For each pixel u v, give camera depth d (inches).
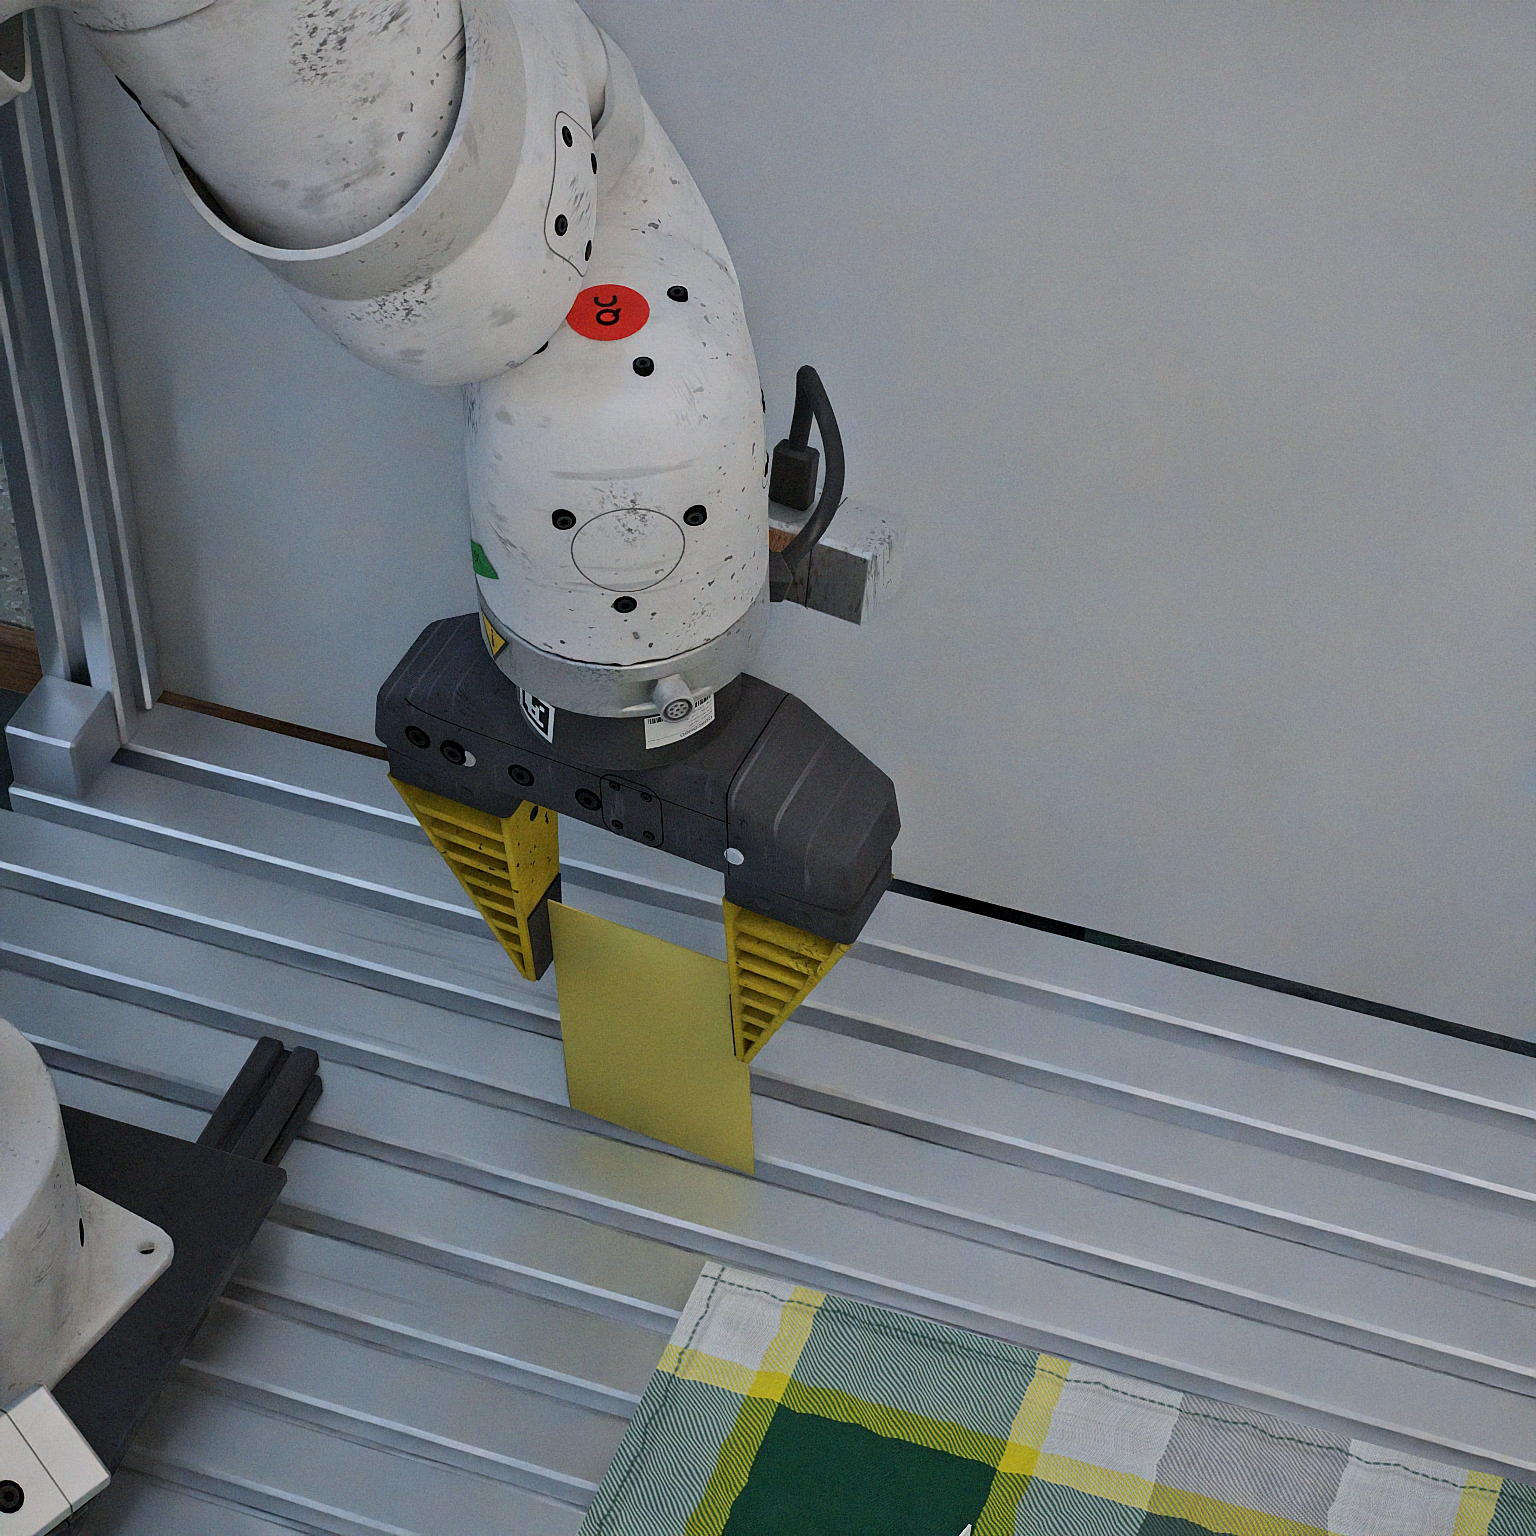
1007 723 47.31
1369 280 40.95
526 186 33.87
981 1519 42.66
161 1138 45.42
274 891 49.84
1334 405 42.24
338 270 33.29
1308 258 41.04
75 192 46.45
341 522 49.11
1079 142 41.08
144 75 32.33
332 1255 45.45
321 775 51.42
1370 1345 44.84
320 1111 47.09
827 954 41.52
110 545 50.29
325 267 33.22
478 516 37.48
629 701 38.55
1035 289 42.62
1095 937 80.26
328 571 49.81
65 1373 42.85
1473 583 43.23
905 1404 43.81
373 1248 46.13
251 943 49.44
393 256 33.24
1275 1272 45.23
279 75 32.11
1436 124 39.35
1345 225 40.59
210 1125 45.88
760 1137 46.77
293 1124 46.56
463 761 41.43
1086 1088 47.59
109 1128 45.54
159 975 48.76
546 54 34.69
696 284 37.30
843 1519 42.67
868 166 42.29
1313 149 40.09
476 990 48.56
